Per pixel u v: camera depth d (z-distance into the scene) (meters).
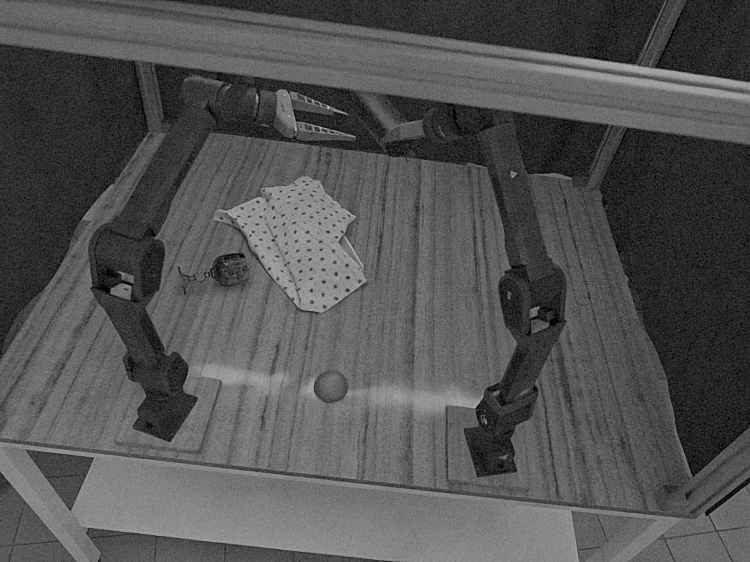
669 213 1.353
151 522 1.510
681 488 1.077
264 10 1.502
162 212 0.822
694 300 1.225
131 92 1.605
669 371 1.294
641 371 1.308
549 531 1.612
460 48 0.496
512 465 1.087
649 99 0.491
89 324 1.229
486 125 0.816
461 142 1.756
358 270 1.369
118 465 1.604
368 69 0.498
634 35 1.493
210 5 1.504
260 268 1.398
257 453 1.071
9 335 2.127
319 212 1.473
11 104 1.089
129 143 1.647
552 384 1.256
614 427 1.197
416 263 1.471
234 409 1.129
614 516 1.904
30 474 1.212
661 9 1.414
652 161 1.470
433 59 0.478
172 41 0.491
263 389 1.167
